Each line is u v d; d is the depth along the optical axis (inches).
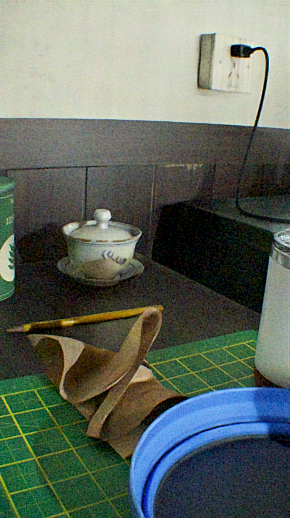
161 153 30.08
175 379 15.92
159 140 29.74
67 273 23.11
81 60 25.57
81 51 25.42
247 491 10.83
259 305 25.55
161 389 13.81
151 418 13.60
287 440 12.88
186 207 29.57
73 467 11.62
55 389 14.88
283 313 13.83
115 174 28.76
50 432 12.86
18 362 16.43
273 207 30.30
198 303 22.41
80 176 27.55
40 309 20.68
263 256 24.95
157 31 27.53
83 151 27.20
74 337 18.50
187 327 19.96
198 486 11.03
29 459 11.74
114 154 28.32
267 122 34.29
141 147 29.18
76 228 24.67
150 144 29.47
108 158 28.18
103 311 20.94
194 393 15.18
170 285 24.37
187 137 30.82
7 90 23.88
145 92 28.27
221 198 33.81
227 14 29.85
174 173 31.07
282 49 33.24
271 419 13.16
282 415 13.10
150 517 9.61
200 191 32.62
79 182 27.62
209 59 29.00
